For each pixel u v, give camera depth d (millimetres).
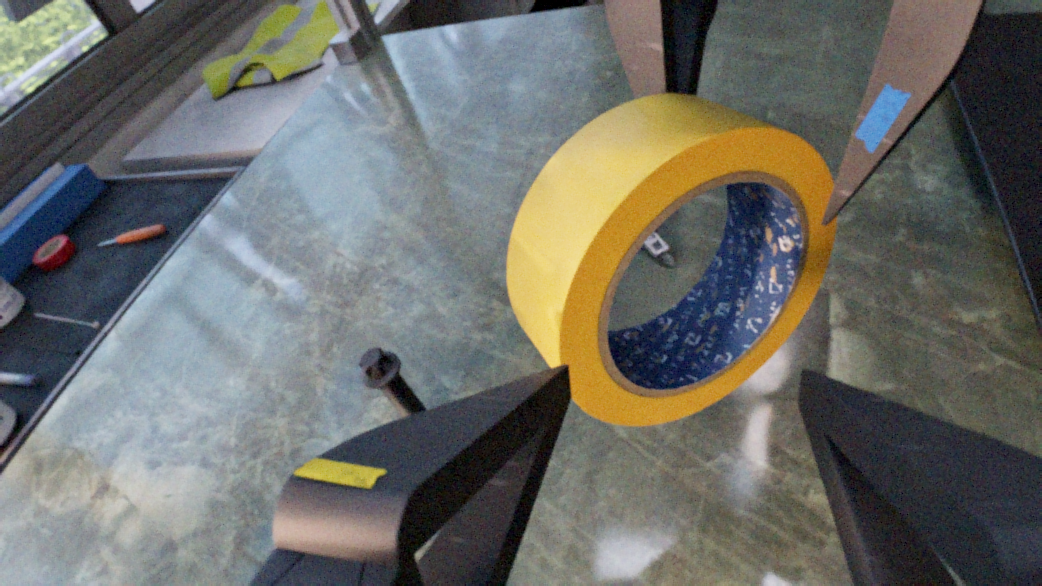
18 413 587
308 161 679
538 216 173
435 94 710
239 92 1119
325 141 702
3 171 902
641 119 167
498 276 469
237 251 590
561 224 163
